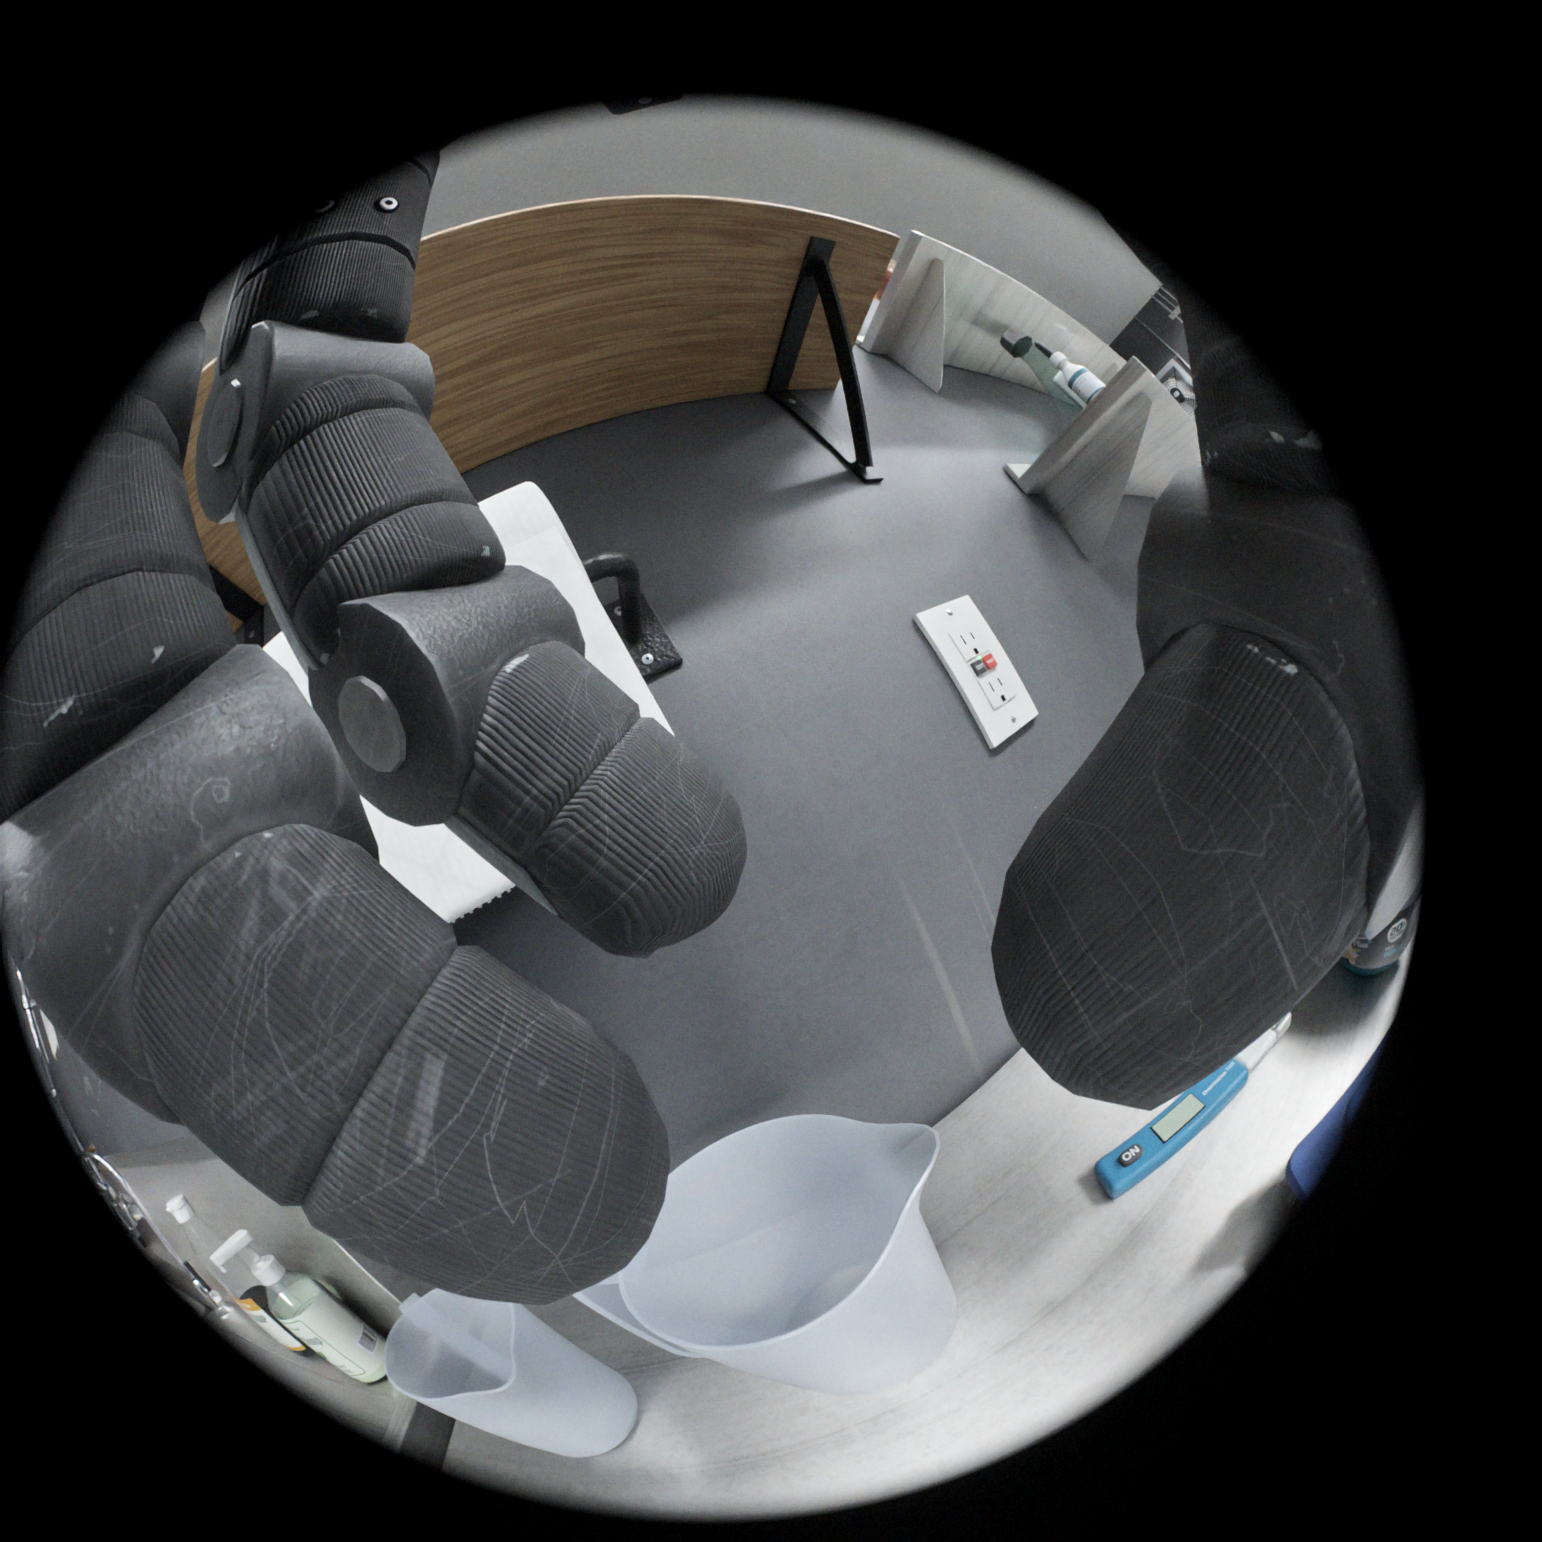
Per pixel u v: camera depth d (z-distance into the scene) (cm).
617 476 27.0
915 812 25.9
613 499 26.6
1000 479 33.4
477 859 9.9
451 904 9.7
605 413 27.0
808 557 27.6
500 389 19.8
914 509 30.0
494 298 11.7
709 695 25.3
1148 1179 7.7
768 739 25.4
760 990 23.4
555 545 10.9
